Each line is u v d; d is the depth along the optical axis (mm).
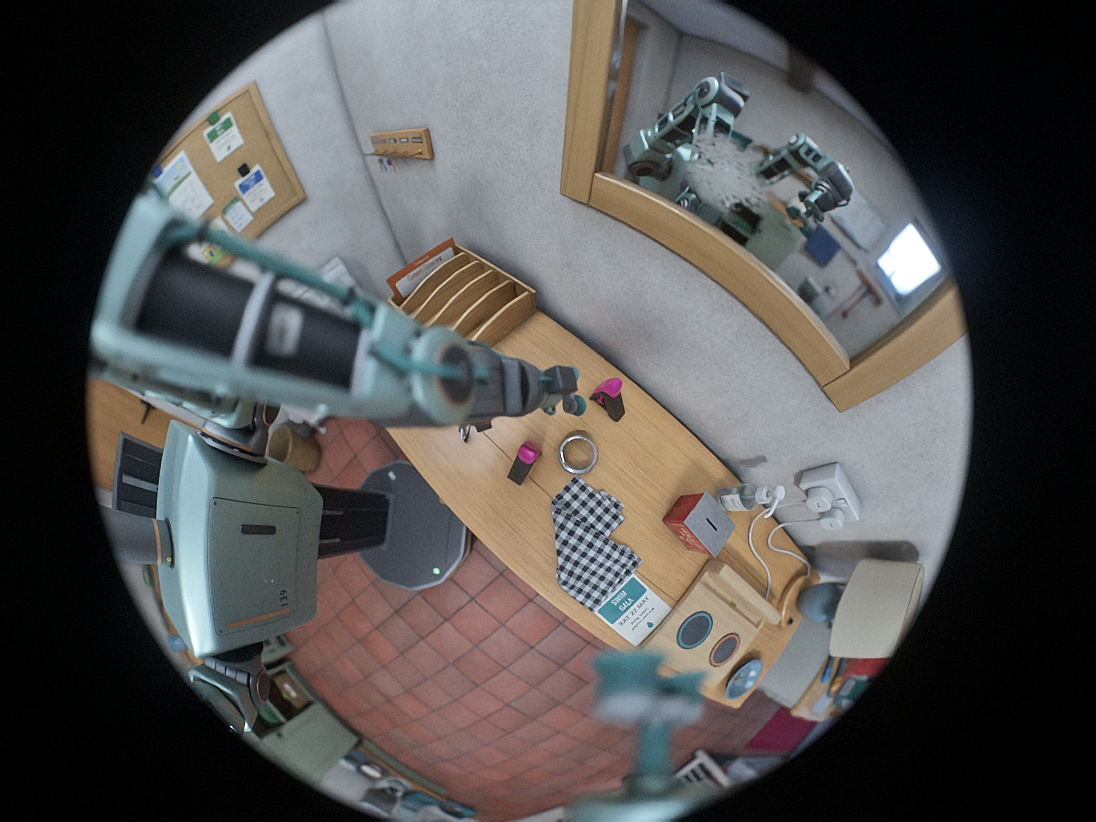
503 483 462
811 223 112
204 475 135
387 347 121
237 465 194
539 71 159
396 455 1265
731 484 450
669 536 418
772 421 320
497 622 957
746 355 299
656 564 399
